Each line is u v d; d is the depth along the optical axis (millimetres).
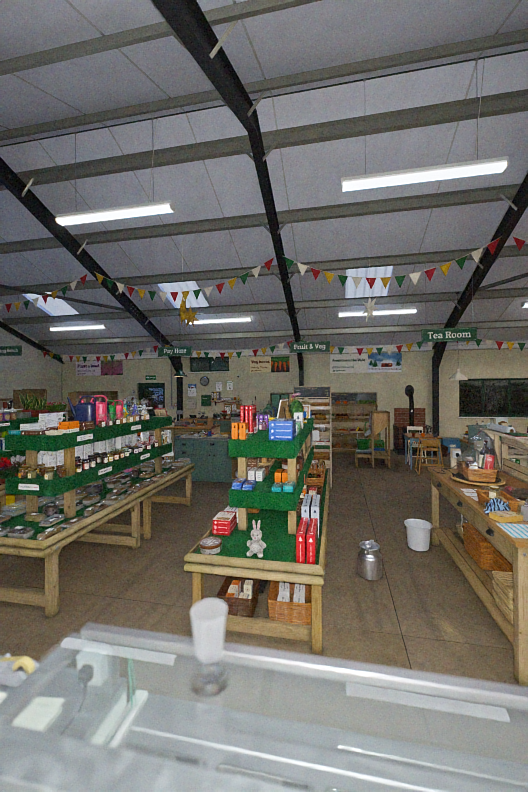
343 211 5867
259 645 2463
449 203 5536
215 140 4970
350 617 2756
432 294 7880
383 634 2563
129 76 3679
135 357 11826
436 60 3894
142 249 7153
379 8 2969
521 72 4017
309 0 2619
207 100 4084
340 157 5088
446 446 9243
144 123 4823
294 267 7284
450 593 3067
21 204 6277
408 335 9628
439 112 4412
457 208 5757
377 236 6423
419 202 5621
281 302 8556
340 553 3827
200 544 2547
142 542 4142
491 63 3959
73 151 5273
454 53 3530
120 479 4512
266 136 4871
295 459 2867
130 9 2734
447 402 9894
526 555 2103
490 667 2253
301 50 3480
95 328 10019
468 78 4103
